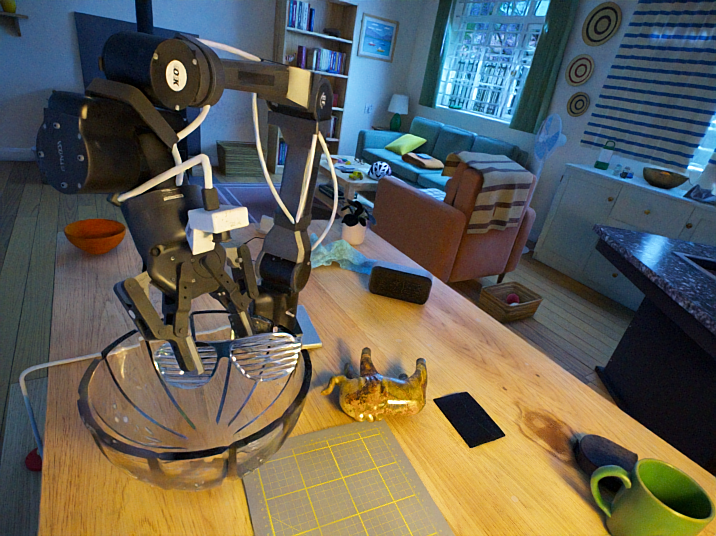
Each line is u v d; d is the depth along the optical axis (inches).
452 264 96.36
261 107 178.49
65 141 12.10
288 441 21.97
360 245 48.24
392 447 22.73
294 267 27.12
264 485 19.52
